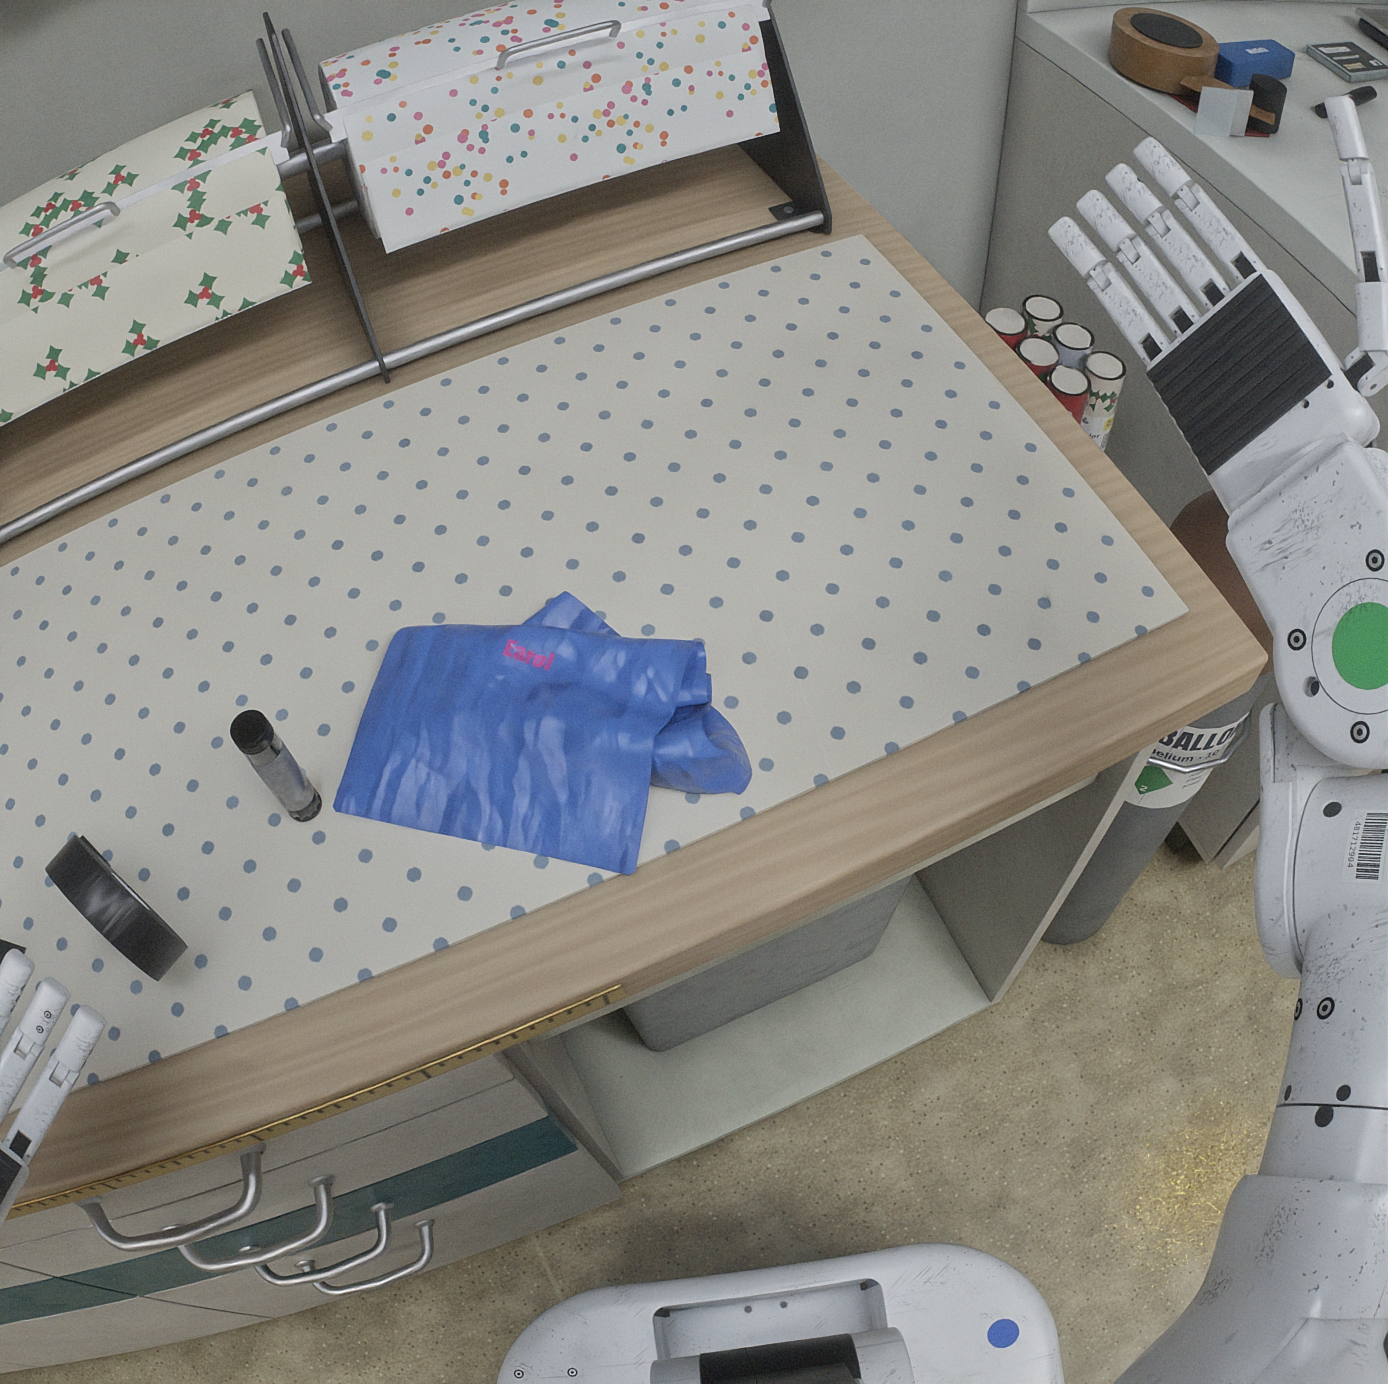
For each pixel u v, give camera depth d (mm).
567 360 797
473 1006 564
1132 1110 1341
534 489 735
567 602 664
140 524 745
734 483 728
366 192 721
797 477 728
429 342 796
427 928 583
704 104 763
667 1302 931
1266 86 880
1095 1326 1192
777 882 591
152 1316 960
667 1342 1035
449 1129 745
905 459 732
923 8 1027
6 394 680
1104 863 1238
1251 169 887
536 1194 1041
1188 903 1484
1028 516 703
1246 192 893
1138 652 650
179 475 772
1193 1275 1210
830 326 802
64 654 691
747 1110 1291
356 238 905
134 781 638
